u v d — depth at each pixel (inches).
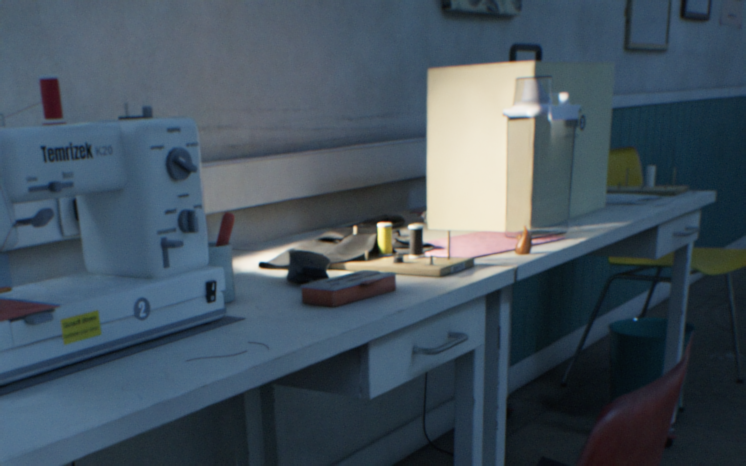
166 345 46.73
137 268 47.88
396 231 78.72
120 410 36.88
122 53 67.67
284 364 44.15
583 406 126.59
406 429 110.70
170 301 47.57
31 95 62.22
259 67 79.65
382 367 52.61
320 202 90.02
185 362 43.40
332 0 85.96
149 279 47.72
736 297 185.72
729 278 128.44
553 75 76.63
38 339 41.38
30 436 34.41
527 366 136.63
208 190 75.10
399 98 97.81
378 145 93.41
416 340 55.18
